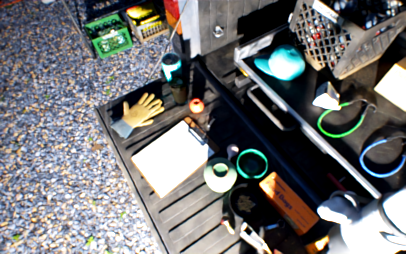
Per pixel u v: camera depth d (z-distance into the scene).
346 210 0.434
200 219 0.901
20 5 3.172
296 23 1.122
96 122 2.148
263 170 0.950
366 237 0.378
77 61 2.560
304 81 1.109
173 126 1.119
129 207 1.754
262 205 0.877
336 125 0.982
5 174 1.927
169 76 1.140
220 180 0.902
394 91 0.999
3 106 2.284
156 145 1.064
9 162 1.971
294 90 1.084
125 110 1.149
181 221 0.903
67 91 2.355
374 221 0.365
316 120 0.998
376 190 0.829
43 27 2.902
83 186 1.841
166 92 1.231
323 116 1.007
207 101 1.191
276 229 0.876
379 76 1.107
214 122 1.121
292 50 1.092
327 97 0.981
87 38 2.757
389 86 1.006
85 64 2.535
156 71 2.440
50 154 2.001
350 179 0.890
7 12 3.089
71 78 2.445
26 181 1.885
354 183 0.882
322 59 1.086
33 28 2.904
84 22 2.907
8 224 1.725
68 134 2.095
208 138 1.075
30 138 2.083
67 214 1.741
